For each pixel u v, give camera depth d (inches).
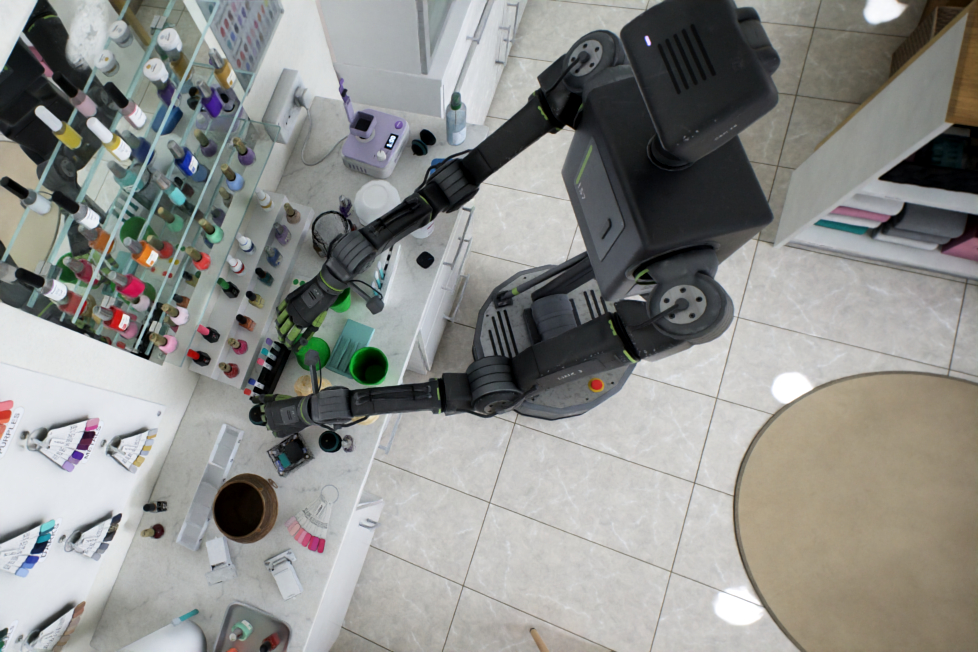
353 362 45.60
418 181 52.21
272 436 49.56
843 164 64.07
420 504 78.15
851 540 65.64
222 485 46.33
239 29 41.77
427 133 51.22
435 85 56.19
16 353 31.79
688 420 72.83
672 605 68.38
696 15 23.18
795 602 65.47
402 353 48.60
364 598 76.90
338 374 49.51
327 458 47.92
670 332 29.96
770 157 78.33
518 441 77.11
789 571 66.31
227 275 51.67
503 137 39.11
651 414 74.03
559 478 74.78
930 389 67.37
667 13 23.88
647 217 29.71
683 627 67.58
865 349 70.10
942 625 61.91
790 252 74.80
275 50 47.66
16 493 34.15
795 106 79.19
